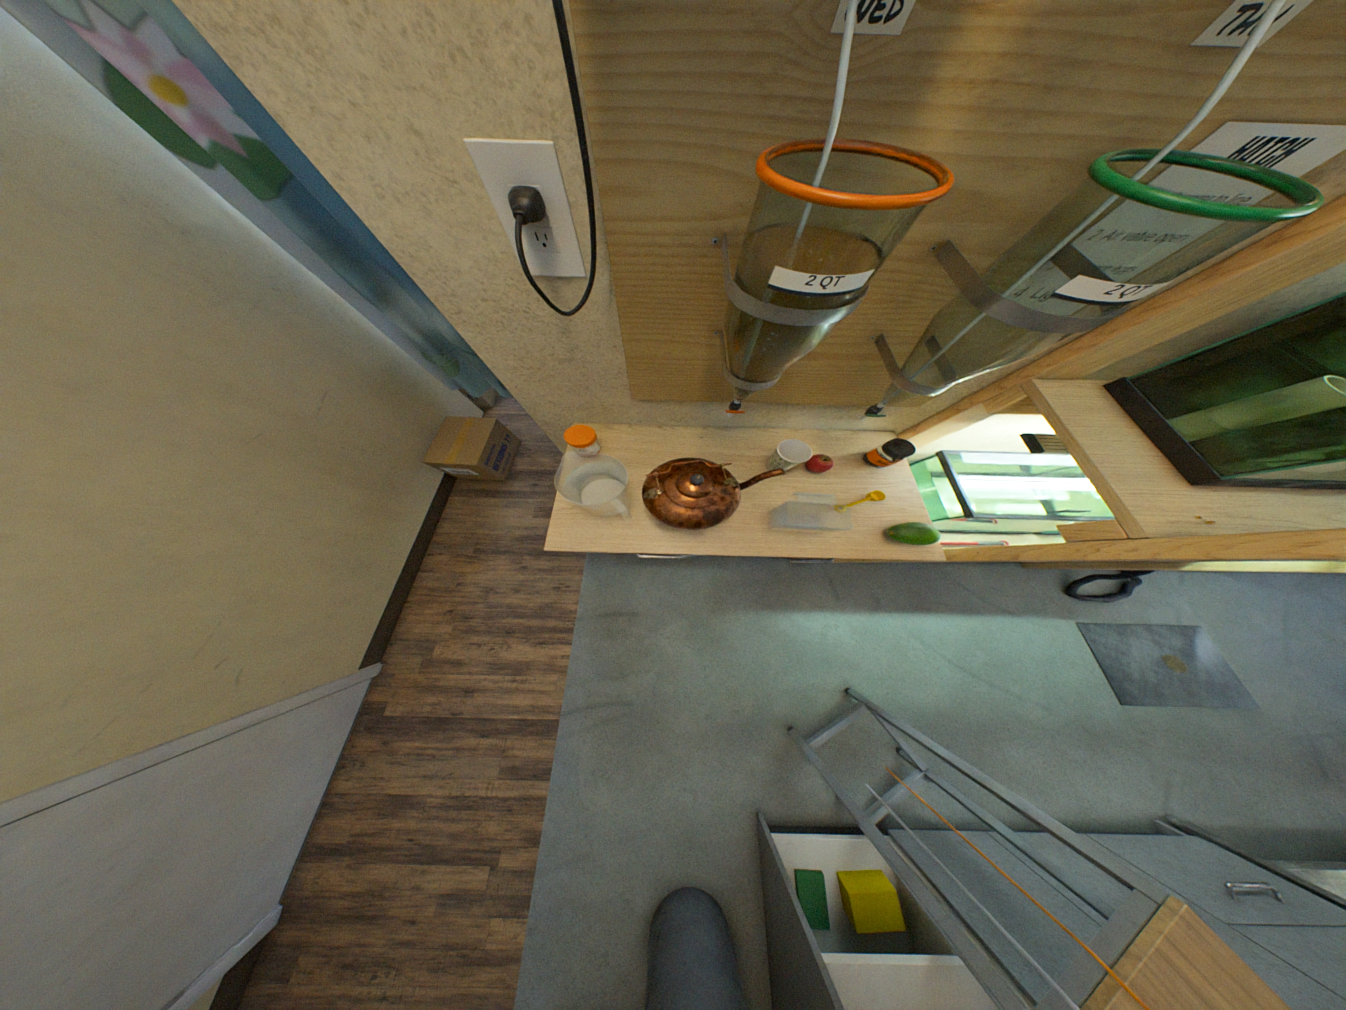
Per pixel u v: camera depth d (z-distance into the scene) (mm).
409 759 1084
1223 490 422
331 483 1009
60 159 540
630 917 921
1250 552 321
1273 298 396
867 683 1216
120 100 578
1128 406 485
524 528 1498
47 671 550
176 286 674
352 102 245
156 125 614
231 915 814
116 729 624
